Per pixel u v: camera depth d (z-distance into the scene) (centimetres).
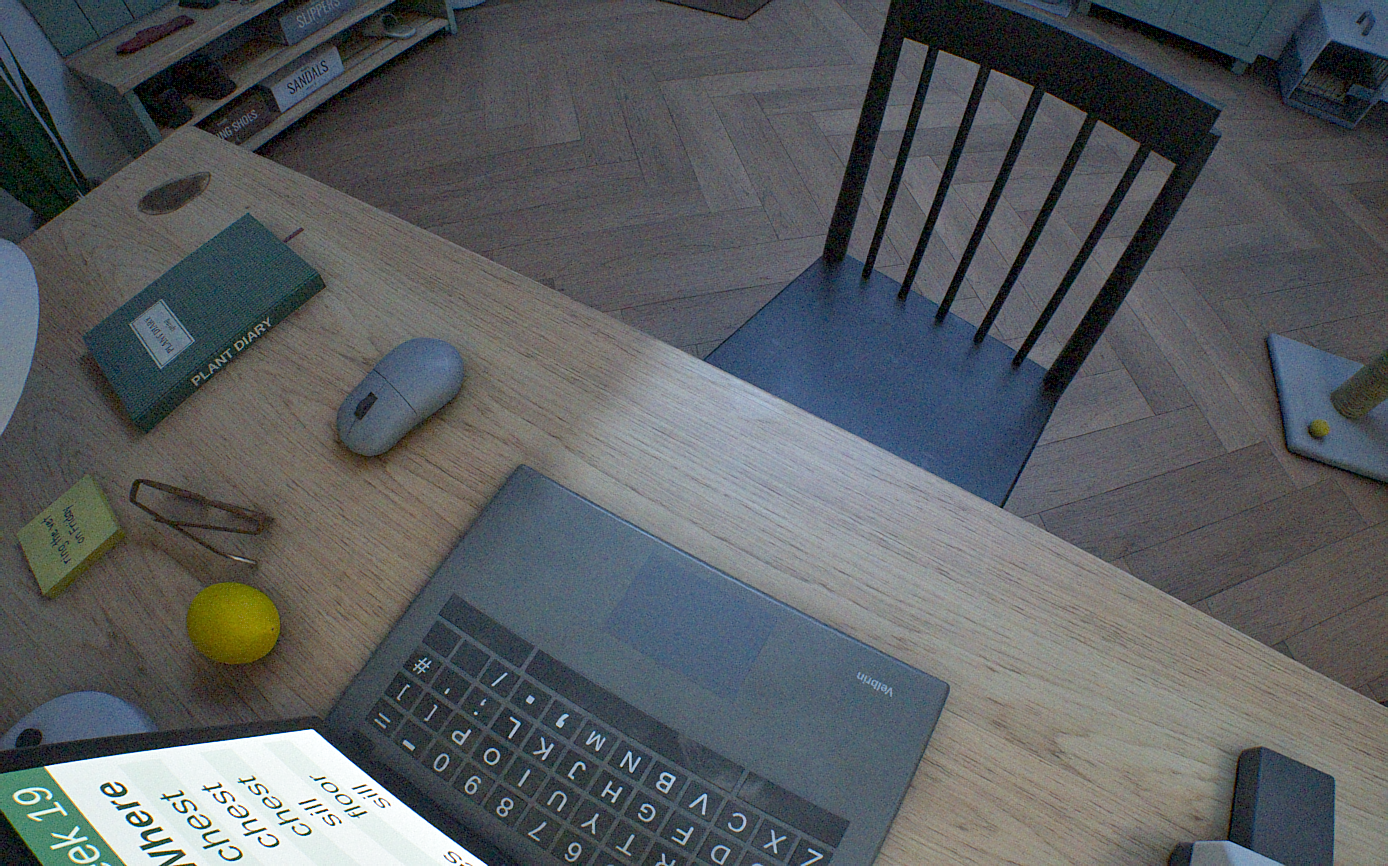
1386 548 120.5
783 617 41.5
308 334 56.3
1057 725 38.6
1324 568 118.6
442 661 39.7
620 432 50.7
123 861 17.7
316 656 41.1
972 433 84.3
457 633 40.7
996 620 42.6
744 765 36.6
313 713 39.0
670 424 51.1
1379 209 190.1
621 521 45.1
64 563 42.6
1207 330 155.3
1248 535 123.6
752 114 201.0
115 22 160.0
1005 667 40.9
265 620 38.4
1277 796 33.0
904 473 48.8
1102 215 71.3
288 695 39.5
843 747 37.1
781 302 96.2
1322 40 207.7
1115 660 40.7
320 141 198.9
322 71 205.4
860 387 88.2
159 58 149.6
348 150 195.1
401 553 45.3
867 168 88.5
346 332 56.3
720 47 225.7
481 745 36.9
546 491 46.3
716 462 49.4
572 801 35.3
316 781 29.4
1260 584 117.4
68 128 163.4
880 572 44.7
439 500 47.6
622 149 190.6
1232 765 36.3
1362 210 189.2
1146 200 184.3
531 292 58.5
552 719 37.9
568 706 38.3
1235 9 221.7
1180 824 34.6
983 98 211.4
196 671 39.9
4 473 48.1
